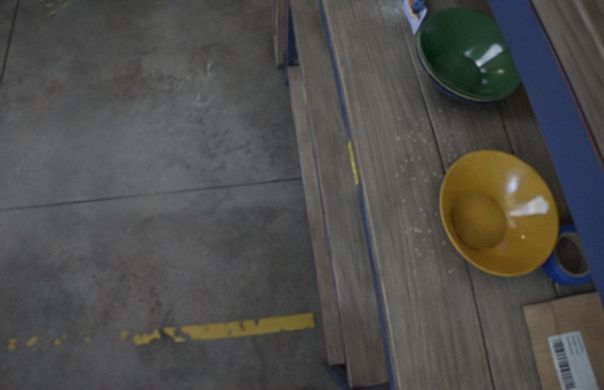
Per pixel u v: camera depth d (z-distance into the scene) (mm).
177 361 1236
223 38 1692
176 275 1335
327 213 892
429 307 461
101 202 1414
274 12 1525
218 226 1401
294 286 1339
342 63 578
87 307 1281
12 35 1676
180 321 1282
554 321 453
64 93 1573
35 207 1400
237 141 1519
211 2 1768
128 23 1713
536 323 452
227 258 1363
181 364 1234
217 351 1254
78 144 1492
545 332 448
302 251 1382
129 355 1234
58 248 1346
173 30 1702
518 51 173
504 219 499
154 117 1544
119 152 1486
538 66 161
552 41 151
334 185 916
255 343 1268
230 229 1399
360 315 817
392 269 476
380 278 474
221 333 1274
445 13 536
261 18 1740
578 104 143
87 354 1227
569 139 149
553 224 445
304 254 1378
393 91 564
